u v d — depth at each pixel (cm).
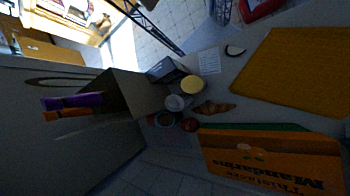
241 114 28.6
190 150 41.8
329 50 17.7
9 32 246.2
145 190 31.5
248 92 25.3
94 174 36.4
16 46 188.1
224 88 29.0
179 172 35.9
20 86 28.1
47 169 28.1
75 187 31.6
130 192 31.9
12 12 107.0
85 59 248.2
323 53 18.1
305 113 22.2
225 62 27.2
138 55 157.6
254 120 27.4
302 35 18.7
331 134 21.1
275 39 20.6
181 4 107.6
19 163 24.8
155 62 144.9
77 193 31.6
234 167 24.4
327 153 15.9
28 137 26.9
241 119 29.0
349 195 19.8
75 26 137.0
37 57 187.4
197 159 39.3
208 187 28.3
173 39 122.4
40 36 291.2
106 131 43.8
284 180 19.8
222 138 24.0
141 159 47.6
